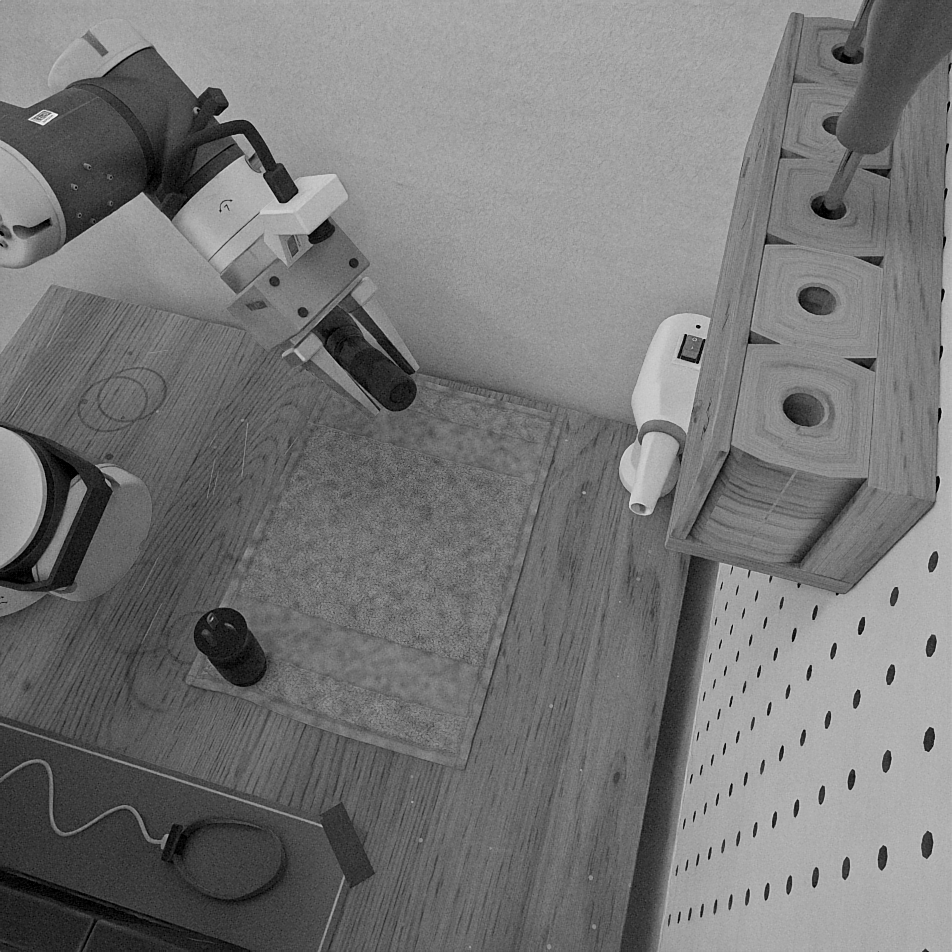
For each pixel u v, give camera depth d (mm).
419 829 612
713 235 624
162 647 679
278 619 687
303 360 542
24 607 693
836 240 300
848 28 363
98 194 455
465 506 740
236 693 656
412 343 837
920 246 299
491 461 764
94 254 864
